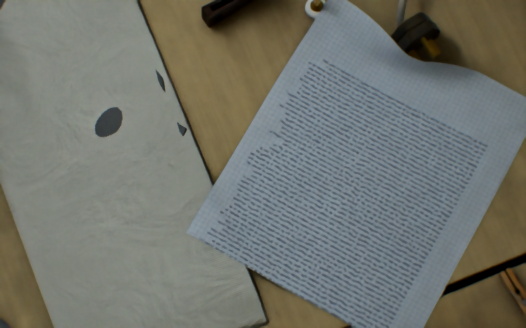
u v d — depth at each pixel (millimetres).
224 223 1417
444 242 1419
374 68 1465
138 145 1438
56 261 1405
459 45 1474
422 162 1440
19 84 1454
